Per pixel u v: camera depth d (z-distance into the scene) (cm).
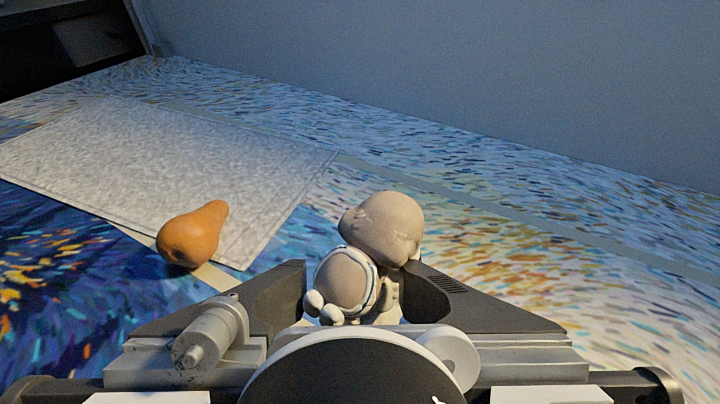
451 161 57.6
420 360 6.5
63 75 172.8
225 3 74.2
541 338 9.7
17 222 45.6
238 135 62.2
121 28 126.2
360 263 15.2
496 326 10.2
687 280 40.1
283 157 57.2
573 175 55.1
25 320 35.2
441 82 61.8
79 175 52.8
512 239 44.5
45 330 34.4
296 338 7.6
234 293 12.2
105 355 32.6
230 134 62.4
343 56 68.3
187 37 87.1
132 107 69.8
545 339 9.6
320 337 6.8
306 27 68.2
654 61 45.5
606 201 50.5
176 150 58.3
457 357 7.4
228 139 61.1
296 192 50.4
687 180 52.6
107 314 35.8
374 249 15.4
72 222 45.7
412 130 65.1
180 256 36.7
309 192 51.0
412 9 56.2
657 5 42.0
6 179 51.8
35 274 39.4
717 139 47.5
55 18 106.3
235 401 8.4
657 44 44.3
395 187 52.2
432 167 56.2
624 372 9.3
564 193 51.7
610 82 49.4
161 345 9.1
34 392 8.2
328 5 62.9
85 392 8.3
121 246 42.7
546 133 58.4
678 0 40.8
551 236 45.0
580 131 55.6
